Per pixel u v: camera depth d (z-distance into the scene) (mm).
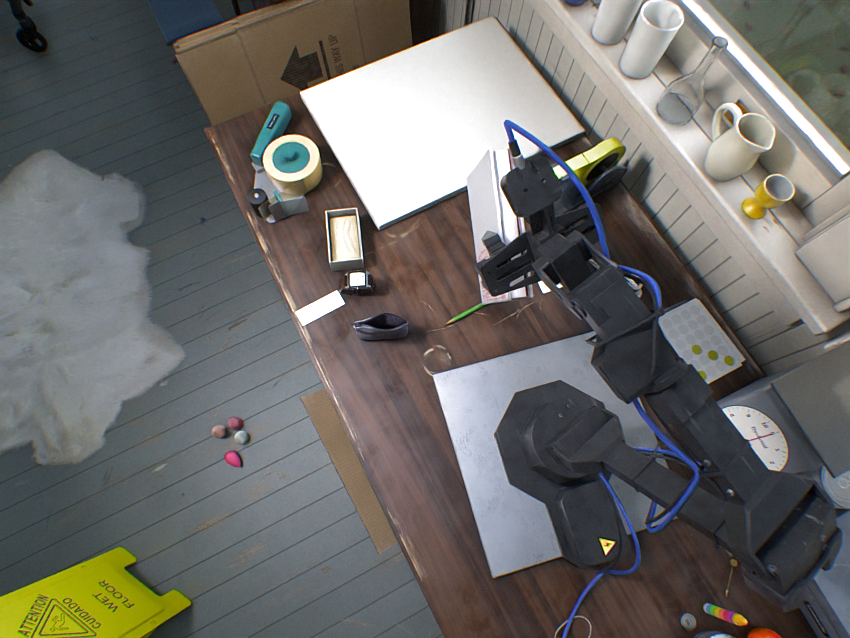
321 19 1291
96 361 1641
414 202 1015
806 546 451
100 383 1619
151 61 2089
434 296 969
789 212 835
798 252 802
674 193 1019
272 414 1623
